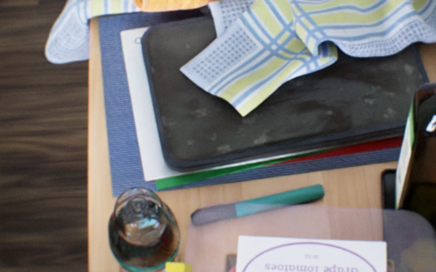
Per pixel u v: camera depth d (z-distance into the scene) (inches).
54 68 89.02
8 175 82.92
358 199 41.79
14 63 89.27
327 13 43.94
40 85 87.99
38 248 79.28
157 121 42.46
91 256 40.16
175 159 41.46
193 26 45.42
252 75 43.68
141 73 44.77
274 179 42.27
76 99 87.23
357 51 44.06
